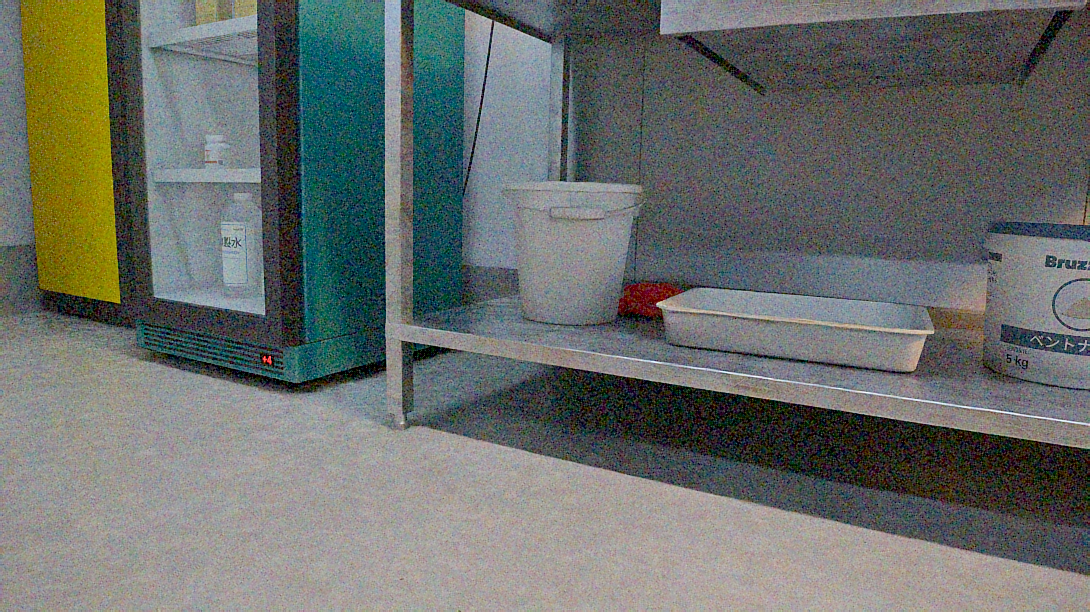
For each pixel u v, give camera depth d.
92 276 2.162
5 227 2.312
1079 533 0.934
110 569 0.788
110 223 2.070
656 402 1.530
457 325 1.263
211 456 1.144
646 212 1.745
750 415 1.452
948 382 0.940
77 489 0.996
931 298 1.451
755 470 1.153
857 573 0.831
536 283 1.301
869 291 1.511
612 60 1.737
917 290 1.462
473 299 2.034
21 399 1.405
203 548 0.847
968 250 1.405
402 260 1.249
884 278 1.492
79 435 1.214
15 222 2.338
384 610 0.735
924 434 1.350
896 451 1.253
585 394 1.578
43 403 1.385
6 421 1.269
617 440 1.283
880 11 0.797
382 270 1.680
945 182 1.410
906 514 0.994
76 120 2.100
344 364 1.601
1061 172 1.306
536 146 1.875
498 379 1.686
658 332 1.248
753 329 1.065
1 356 1.753
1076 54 1.268
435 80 1.776
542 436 1.294
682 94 1.660
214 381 1.593
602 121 1.772
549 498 1.027
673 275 1.731
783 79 1.290
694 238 1.692
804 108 1.528
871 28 0.888
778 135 1.563
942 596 0.780
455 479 1.087
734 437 1.313
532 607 0.750
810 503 1.028
